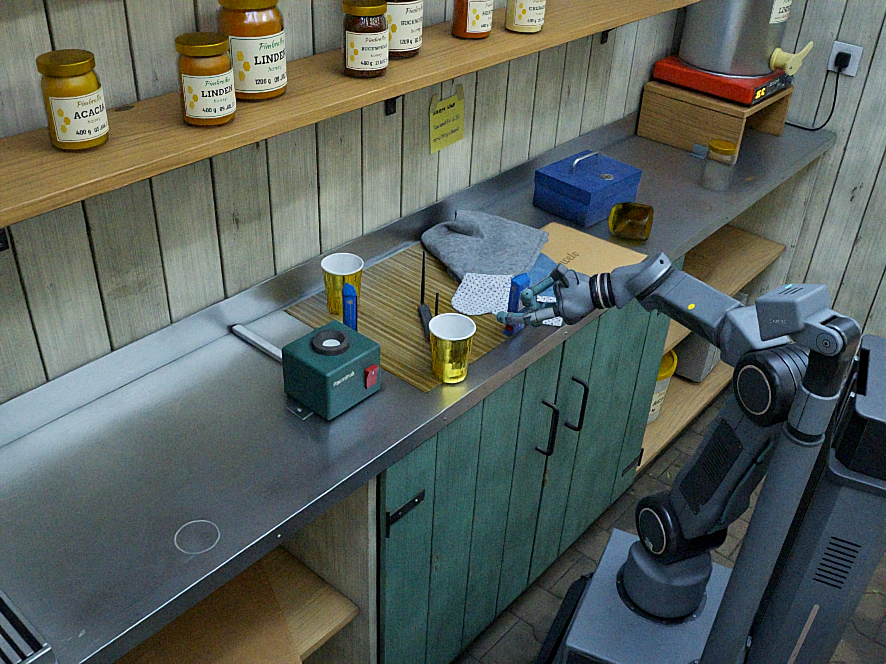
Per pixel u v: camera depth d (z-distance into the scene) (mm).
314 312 1600
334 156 1568
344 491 1255
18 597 1041
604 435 2027
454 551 1642
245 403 1374
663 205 2061
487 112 1874
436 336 1390
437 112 1740
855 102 2472
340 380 1321
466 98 1798
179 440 1294
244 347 1500
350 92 1278
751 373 1146
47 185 974
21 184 973
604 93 2233
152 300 1381
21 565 1082
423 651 1720
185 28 1229
